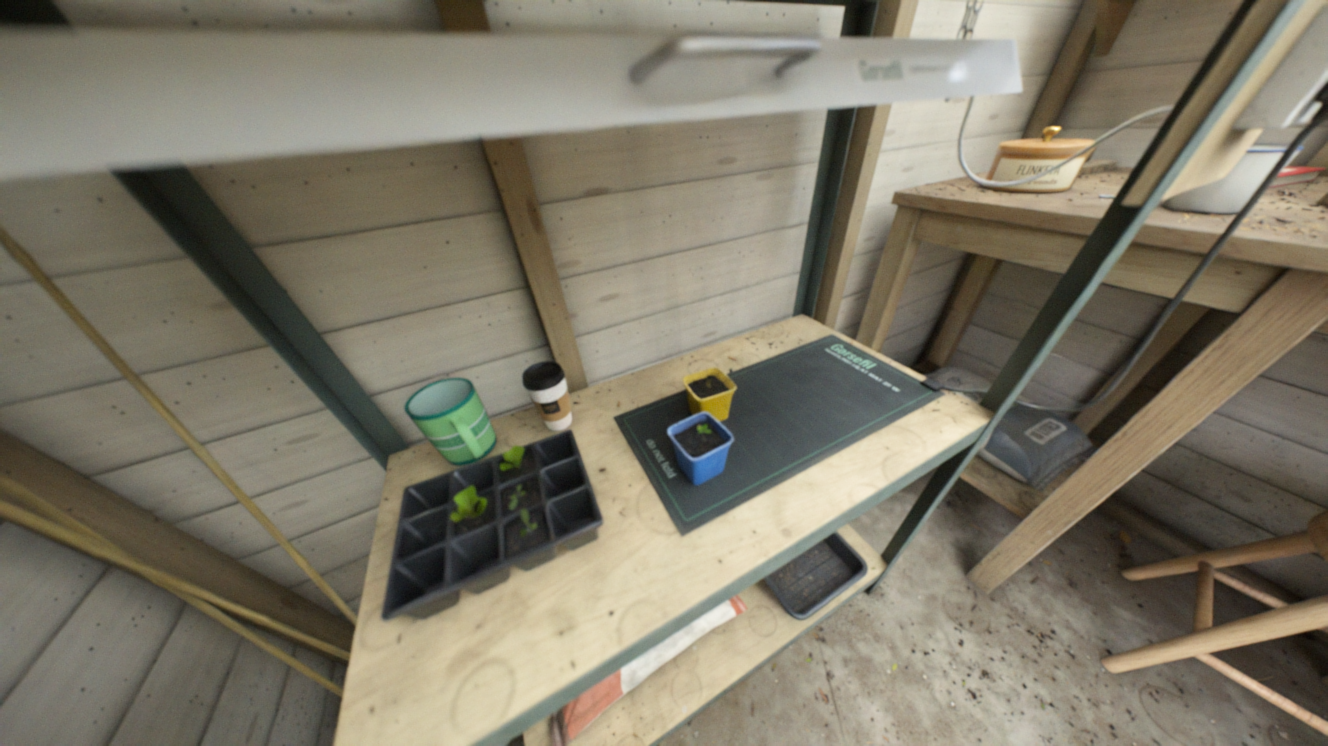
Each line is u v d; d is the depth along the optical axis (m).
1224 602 0.881
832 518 0.429
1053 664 0.807
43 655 0.394
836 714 0.764
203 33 0.155
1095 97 0.868
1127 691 0.763
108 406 0.423
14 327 0.361
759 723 0.760
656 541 0.418
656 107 0.233
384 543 0.438
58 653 0.405
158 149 0.152
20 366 0.377
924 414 0.557
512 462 0.462
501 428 0.593
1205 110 0.305
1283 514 0.828
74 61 0.143
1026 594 0.922
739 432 0.546
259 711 0.586
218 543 0.564
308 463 0.564
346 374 0.474
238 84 0.160
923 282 1.140
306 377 0.436
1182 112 0.315
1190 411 0.530
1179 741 0.702
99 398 0.415
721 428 0.468
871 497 0.454
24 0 0.255
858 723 0.750
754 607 0.817
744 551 0.402
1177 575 0.936
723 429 0.464
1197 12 0.721
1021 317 1.138
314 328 0.433
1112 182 0.709
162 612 0.511
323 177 0.406
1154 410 0.561
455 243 0.497
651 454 0.521
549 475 0.460
